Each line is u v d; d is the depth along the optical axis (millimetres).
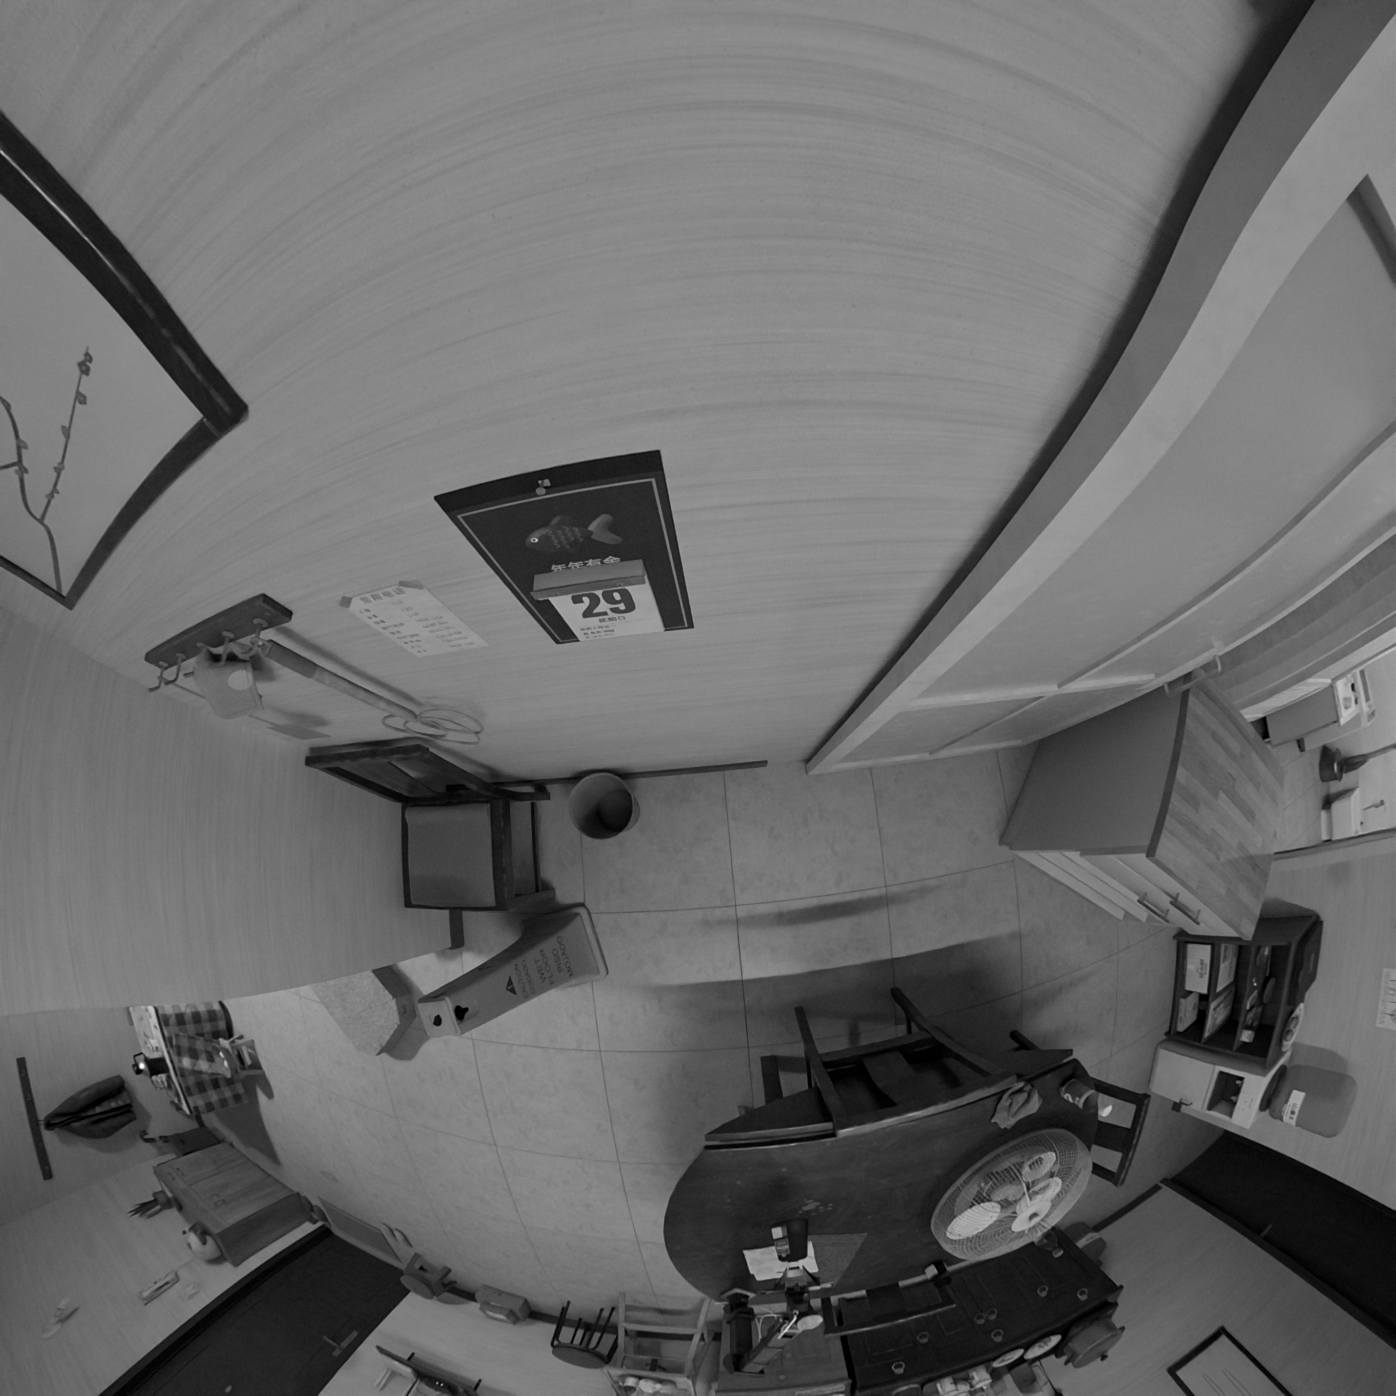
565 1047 1606
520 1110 1513
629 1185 1389
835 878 1757
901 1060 1095
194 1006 1278
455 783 1826
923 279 193
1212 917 829
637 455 338
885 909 1708
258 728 877
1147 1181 890
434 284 170
